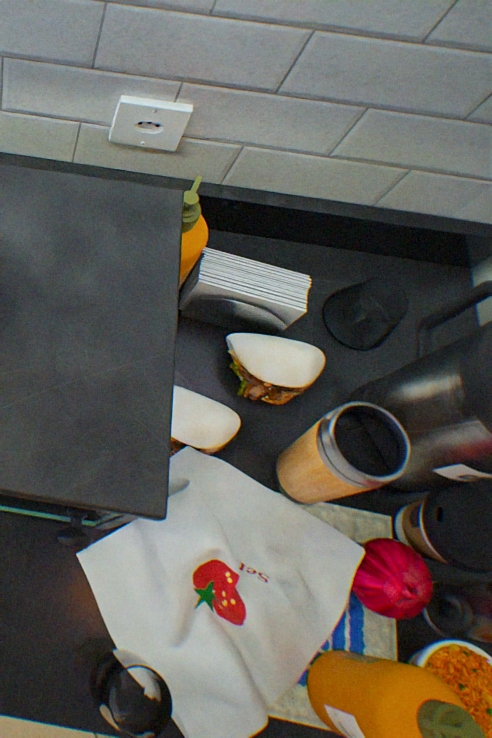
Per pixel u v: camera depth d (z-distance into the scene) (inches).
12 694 29.26
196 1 25.77
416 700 23.36
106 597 30.78
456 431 26.26
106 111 32.52
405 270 38.24
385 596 28.96
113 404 23.20
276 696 29.19
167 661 29.61
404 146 31.33
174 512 29.92
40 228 26.04
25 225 26.08
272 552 31.45
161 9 26.39
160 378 23.62
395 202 35.42
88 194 26.72
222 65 28.56
